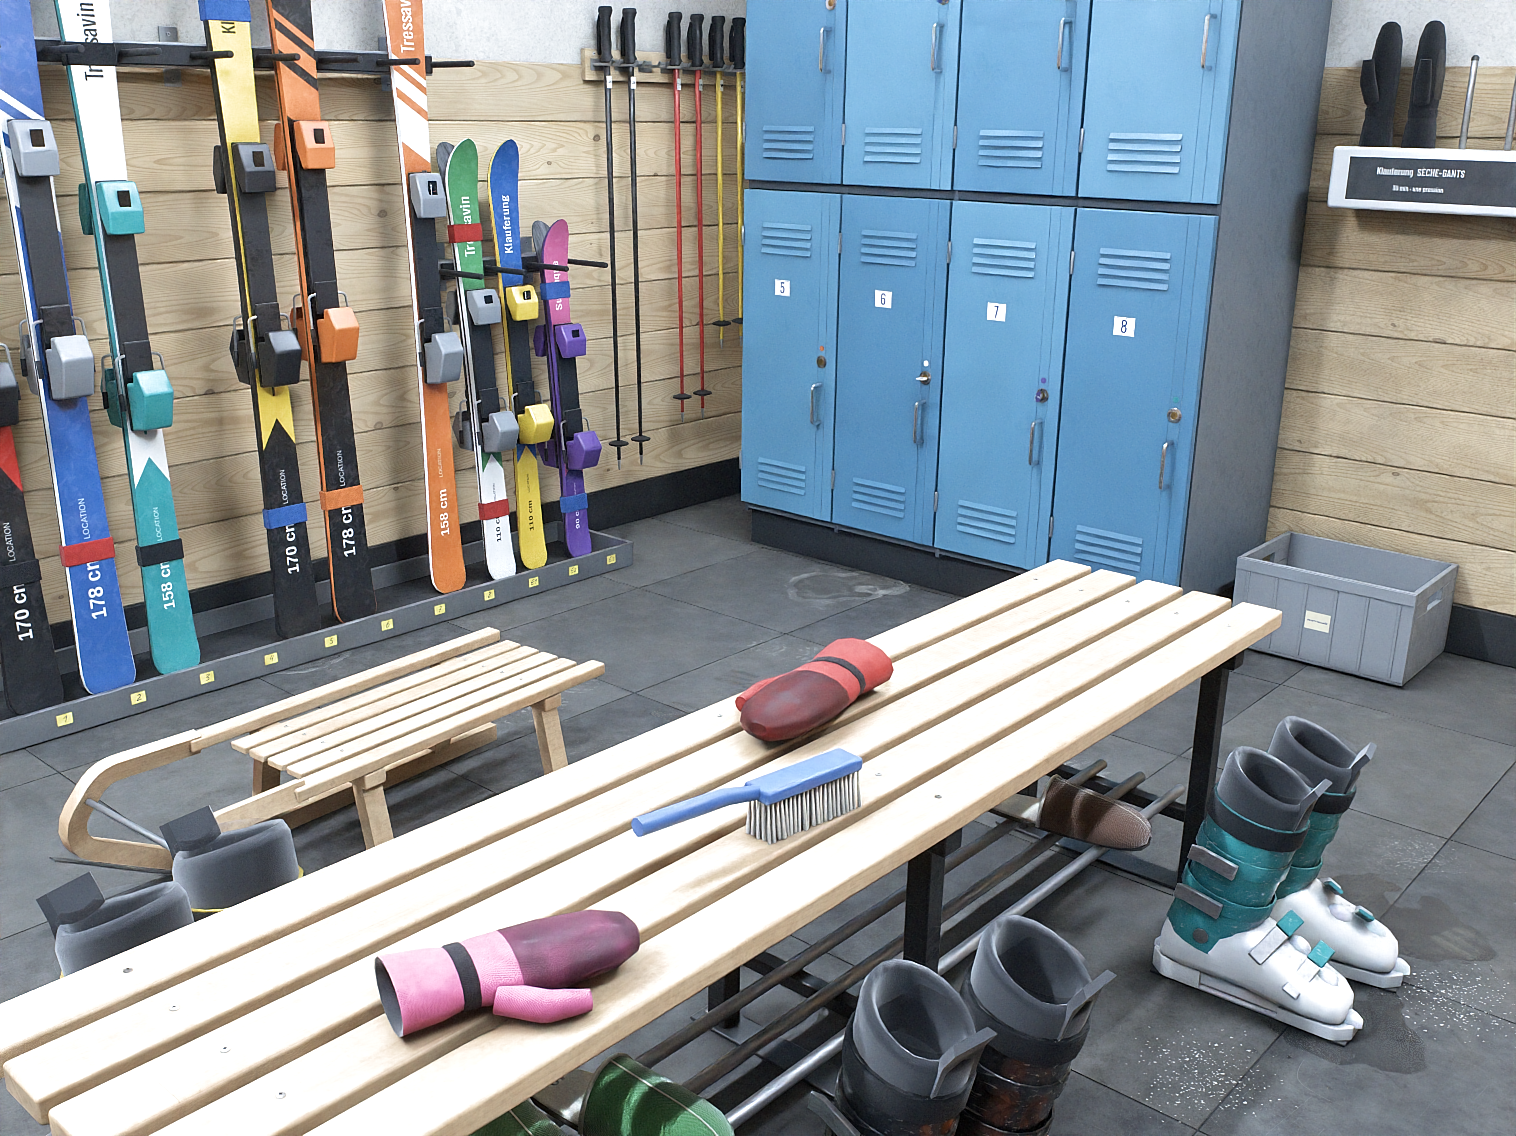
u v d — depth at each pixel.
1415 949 2.122
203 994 1.217
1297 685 3.120
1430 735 2.871
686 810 1.405
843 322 3.662
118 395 2.850
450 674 2.506
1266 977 1.923
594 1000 1.218
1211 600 2.258
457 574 3.638
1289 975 1.911
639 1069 1.499
